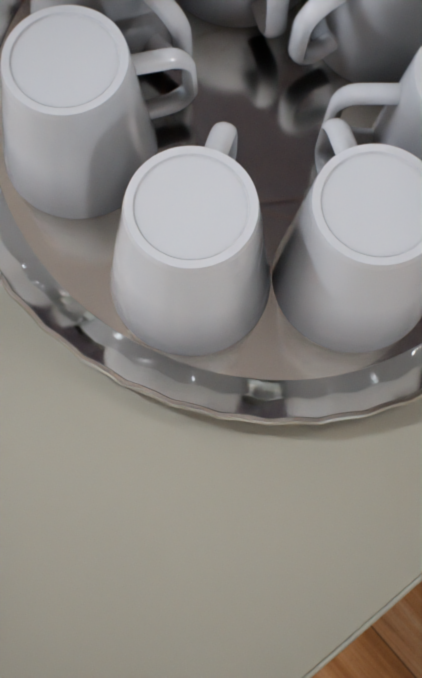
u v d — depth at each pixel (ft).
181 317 1.991
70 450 2.084
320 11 2.094
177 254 1.848
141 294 1.978
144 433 2.095
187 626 1.992
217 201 1.877
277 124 2.275
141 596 2.007
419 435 2.099
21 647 1.978
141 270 1.905
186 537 2.039
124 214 1.864
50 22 1.976
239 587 2.013
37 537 2.036
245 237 1.854
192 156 1.901
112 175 2.114
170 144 2.260
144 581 2.015
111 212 2.215
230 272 1.885
